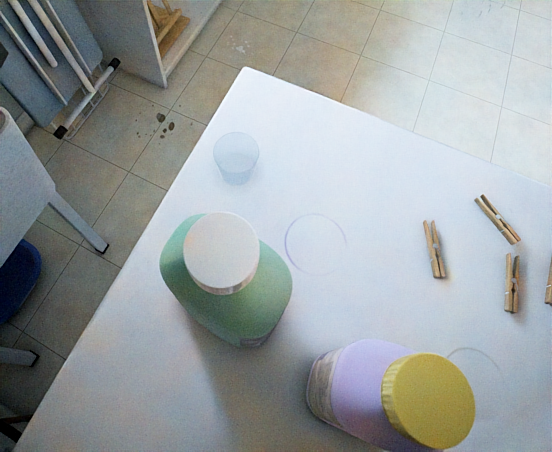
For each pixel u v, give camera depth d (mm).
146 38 1643
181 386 502
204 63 1975
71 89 1682
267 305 375
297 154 659
